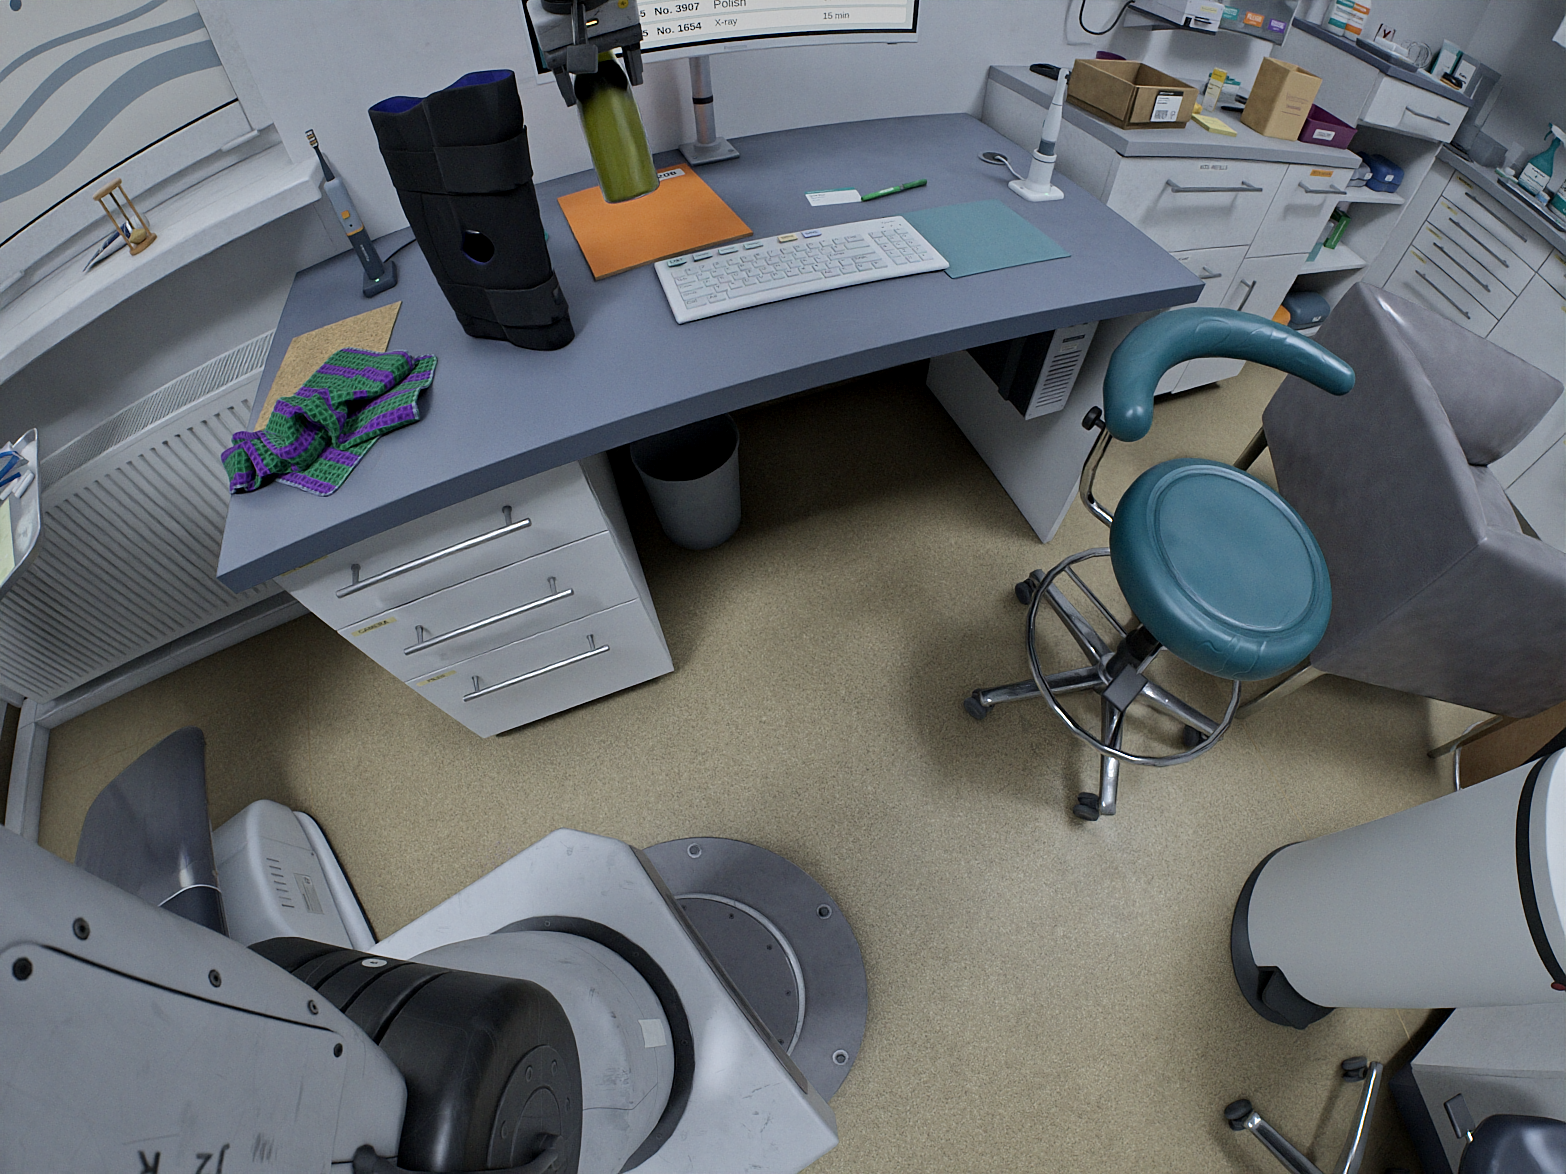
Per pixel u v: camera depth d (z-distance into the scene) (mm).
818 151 1006
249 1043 96
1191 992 948
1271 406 1256
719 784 1177
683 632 1344
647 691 1274
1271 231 1186
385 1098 138
